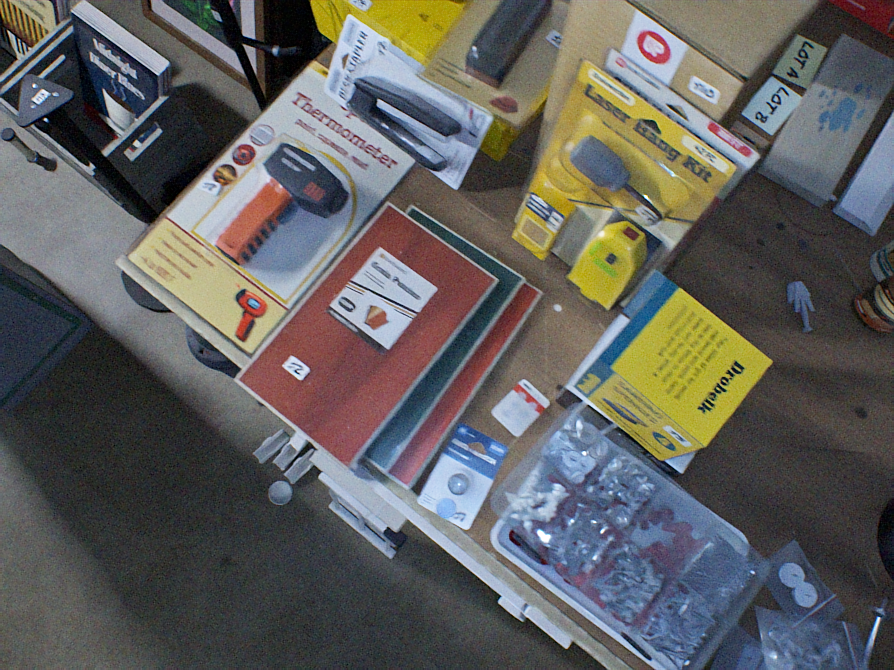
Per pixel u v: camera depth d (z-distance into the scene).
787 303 0.790
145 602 1.543
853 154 0.824
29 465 1.631
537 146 0.801
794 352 0.773
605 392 0.623
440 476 0.732
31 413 1.667
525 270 0.802
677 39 0.527
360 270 0.780
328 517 1.597
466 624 1.530
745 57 0.520
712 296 0.792
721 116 0.556
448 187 0.833
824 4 0.911
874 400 0.757
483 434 0.746
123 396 1.679
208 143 1.881
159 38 1.981
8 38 1.904
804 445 0.743
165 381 1.690
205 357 1.429
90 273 1.772
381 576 1.560
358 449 0.723
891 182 0.819
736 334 0.574
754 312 0.787
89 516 1.597
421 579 1.558
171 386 1.686
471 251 0.794
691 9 0.532
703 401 0.558
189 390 1.683
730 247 0.810
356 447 0.724
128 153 1.861
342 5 0.800
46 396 1.679
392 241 0.791
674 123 0.584
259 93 1.629
